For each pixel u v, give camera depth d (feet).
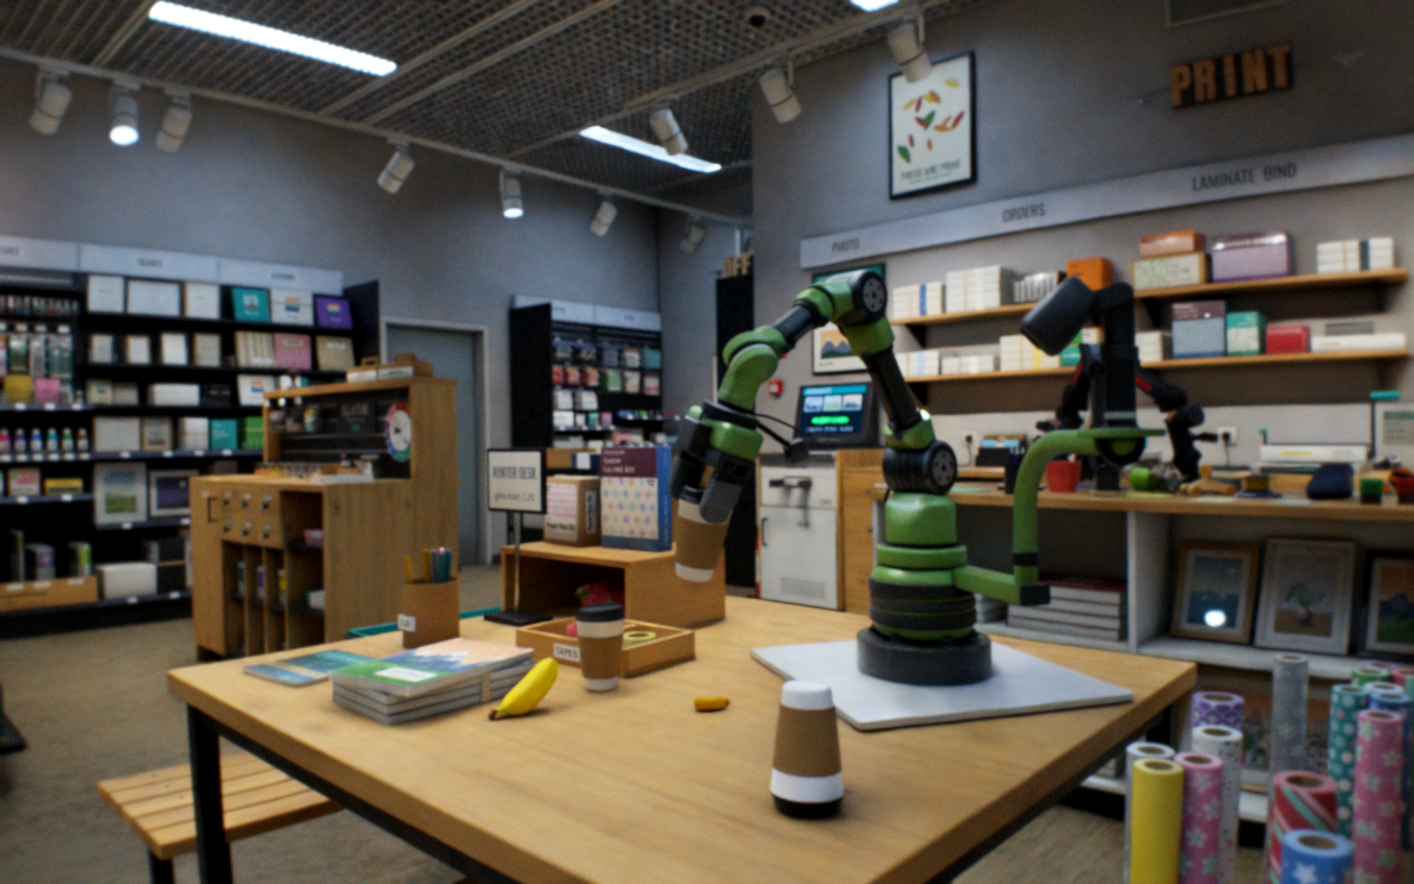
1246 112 14.108
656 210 31.290
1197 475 8.851
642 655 4.283
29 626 16.664
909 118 18.134
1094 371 8.748
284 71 19.717
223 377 20.897
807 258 19.763
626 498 5.475
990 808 2.750
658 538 5.328
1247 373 14.257
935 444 4.027
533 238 27.522
